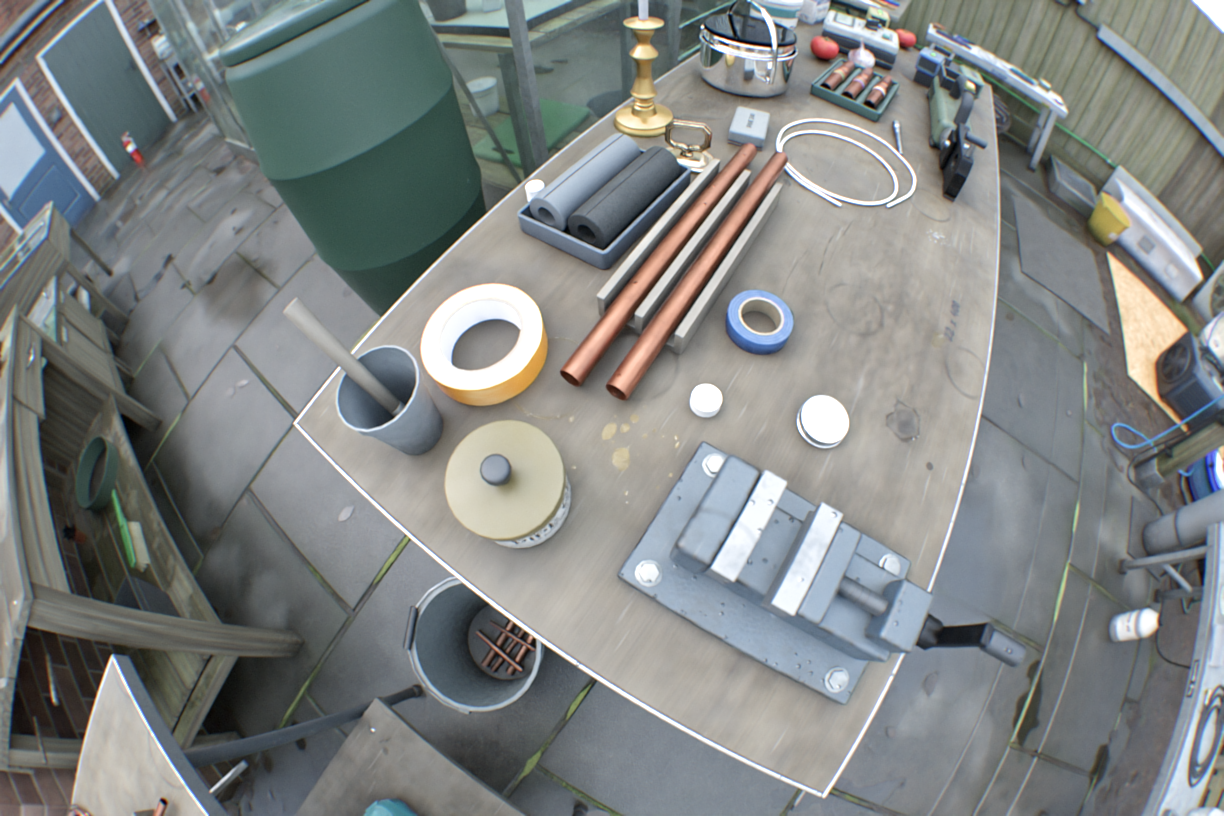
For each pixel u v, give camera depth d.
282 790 0.816
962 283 0.462
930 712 0.879
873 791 0.805
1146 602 0.860
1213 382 0.865
